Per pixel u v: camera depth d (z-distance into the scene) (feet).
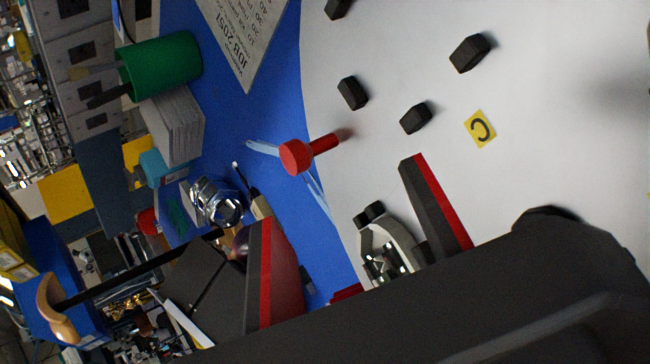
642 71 0.446
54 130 21.378
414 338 0.292
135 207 4.841
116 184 3.757
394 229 0.958
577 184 0.577
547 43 0.538
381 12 0.776
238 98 1.768
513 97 0.617
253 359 0.333
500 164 0.685
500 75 0.622
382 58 0.823
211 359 0.349
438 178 0.822
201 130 2.294
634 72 0.455
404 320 0.305
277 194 1.812
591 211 0.571
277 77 1.435
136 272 2.309
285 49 1.326
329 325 0.328
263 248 0.499
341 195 1.151
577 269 0.273
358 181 1.058
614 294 0.256
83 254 12.734
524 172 0.650
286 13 1.243
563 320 0.258
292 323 0.343
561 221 0.309
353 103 0.901
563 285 0.270
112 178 3.617
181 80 1.945
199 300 1.995
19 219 3.347
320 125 1.105
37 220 3.322
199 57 1.925
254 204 1.948
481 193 0.743
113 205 4.119
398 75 0.806
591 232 0.314
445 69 0.706
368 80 0.883
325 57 0.975
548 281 0.277
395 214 0.983
